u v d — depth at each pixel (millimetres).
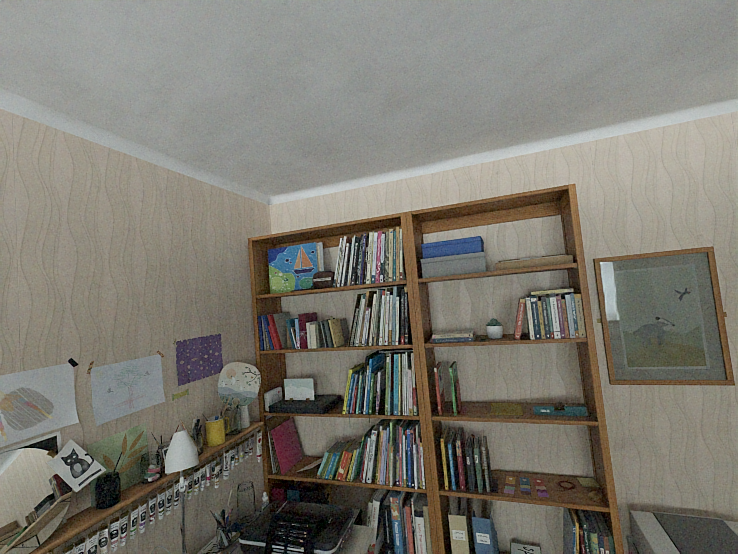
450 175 2154
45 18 917
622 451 1829
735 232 1706
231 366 2003
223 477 1786
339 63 1177
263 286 2341
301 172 2116
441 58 1198
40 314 1235
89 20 932
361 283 2021
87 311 1374
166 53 1068
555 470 1925
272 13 955
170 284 1729
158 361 1628
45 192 1287
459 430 1976
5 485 1088
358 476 2064
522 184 2019
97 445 1358
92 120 1389
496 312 2045
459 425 2096
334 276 2079
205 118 1440
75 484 1228
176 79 1188
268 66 1162
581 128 1854
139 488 1417
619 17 1089
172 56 1082
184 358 1758
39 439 1198
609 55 1268
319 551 1525
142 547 1482
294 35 1039
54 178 1318
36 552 1082
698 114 1762
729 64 1401
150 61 1096
